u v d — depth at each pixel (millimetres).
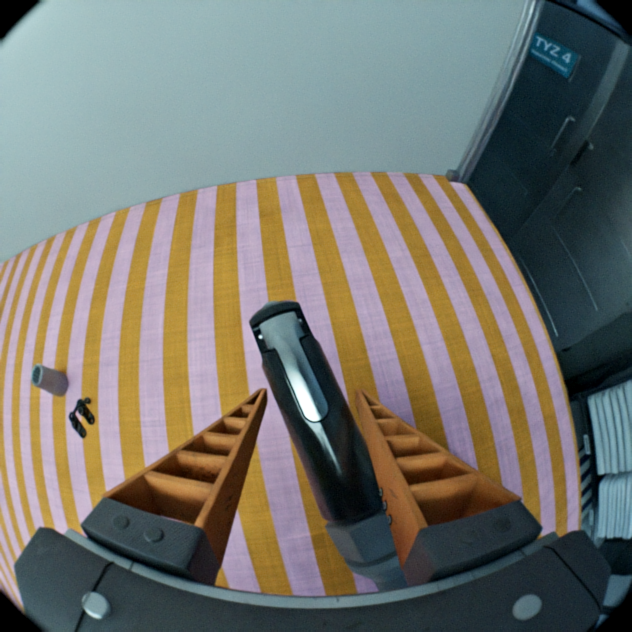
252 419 101
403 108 287
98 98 169
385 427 101
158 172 304
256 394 129
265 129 294
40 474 164
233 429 100
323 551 182
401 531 53
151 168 294
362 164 374
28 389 206
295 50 200
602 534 343
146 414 222
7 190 184
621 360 760
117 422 214
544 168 593
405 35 184
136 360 244
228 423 99
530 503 194
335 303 286
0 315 240
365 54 211
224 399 237
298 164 357
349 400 245
